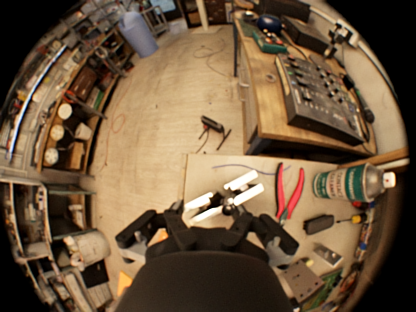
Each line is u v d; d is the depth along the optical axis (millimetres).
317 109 169
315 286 81
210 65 1247
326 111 163
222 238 68
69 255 723
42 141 520
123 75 1519
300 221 191
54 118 618
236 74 1109
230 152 1042
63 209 1097
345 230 148
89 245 868
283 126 226
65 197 1170
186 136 1142
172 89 1280
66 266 575
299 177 201
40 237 477
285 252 60
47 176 847
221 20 1313
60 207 1043
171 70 1357
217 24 1461
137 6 1062
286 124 225
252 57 269
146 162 1187
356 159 244
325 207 179
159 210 1088
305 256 171
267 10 217
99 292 845
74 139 1322
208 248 69
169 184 1105
